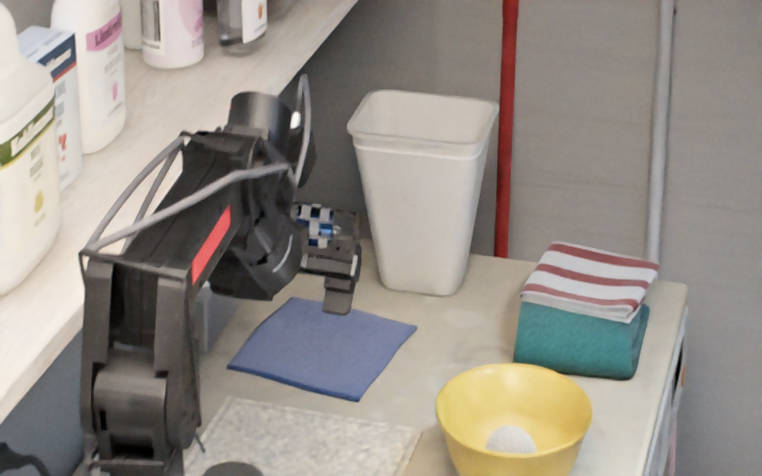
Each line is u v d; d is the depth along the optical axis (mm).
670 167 2795
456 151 2402
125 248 1551
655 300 2501
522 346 2322
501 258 2616
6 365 1465
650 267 2418
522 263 2602
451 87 2865
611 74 2779
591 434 2198
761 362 2844
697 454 2923
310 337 2404
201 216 1472
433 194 2440
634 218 2837
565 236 2881
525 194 2880
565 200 2863
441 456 2157
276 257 1696
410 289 2517
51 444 2146
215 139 1593
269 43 2125
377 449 2162
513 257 2919
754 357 2845
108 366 1394
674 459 2581
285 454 2153
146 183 1777
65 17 1800
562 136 2833
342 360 2350
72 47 1753
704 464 2925
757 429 2879
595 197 2846
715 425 2899
